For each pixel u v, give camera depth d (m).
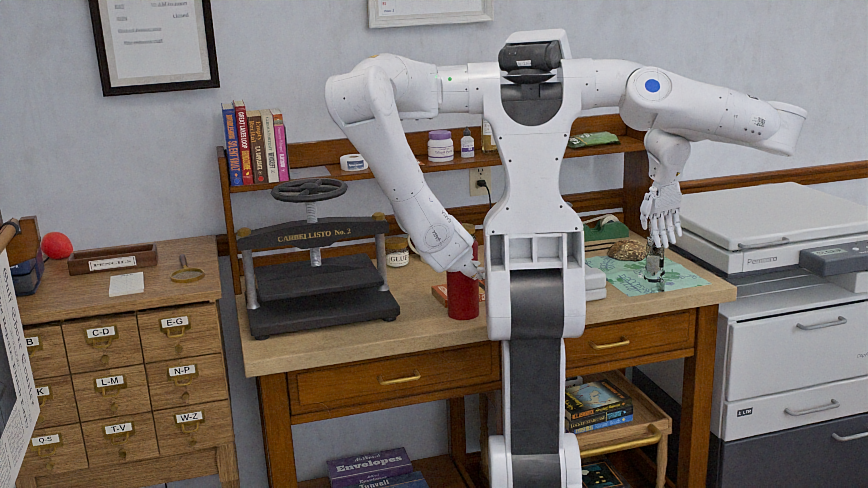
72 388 1.895
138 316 1.888
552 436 1.830
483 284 2.185
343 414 1.998
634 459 2.720
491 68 1.636
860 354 2.398
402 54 2.376
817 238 2.293
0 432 1.173
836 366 2.386
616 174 2.670
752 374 2.310
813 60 2.744
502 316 1.689
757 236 2.236
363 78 1.353
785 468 2.449
